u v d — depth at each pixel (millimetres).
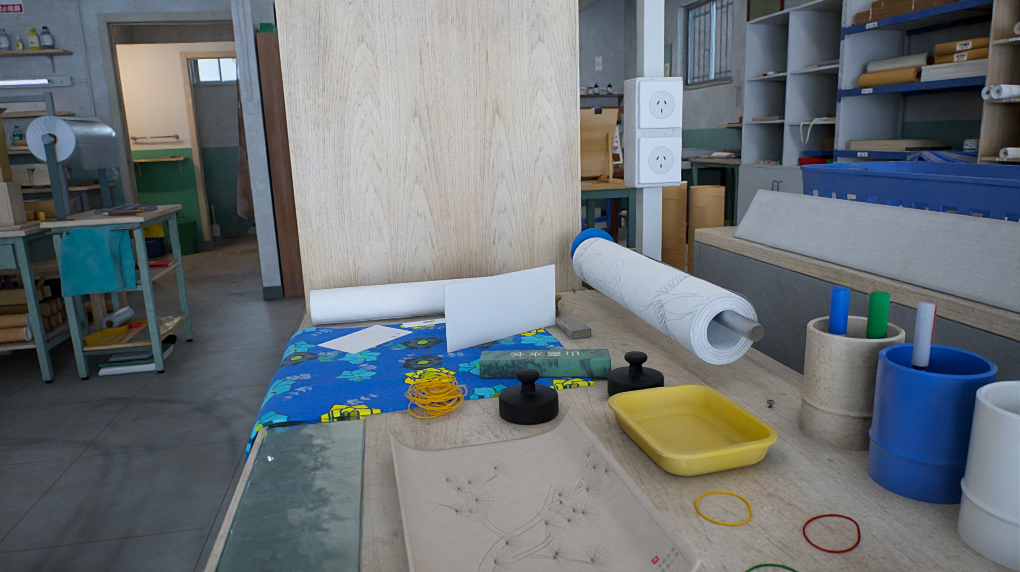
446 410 712
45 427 2625
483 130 1232
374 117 1187
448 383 726
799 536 476
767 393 739
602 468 554
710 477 564
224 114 8104
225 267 6070
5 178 2992
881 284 741
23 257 2991
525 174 1266
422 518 504
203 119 8067
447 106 1209
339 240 1222
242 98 4390
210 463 2287
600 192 2907
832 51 4790
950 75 3423
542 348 914
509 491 553
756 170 5228
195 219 7091
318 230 1210
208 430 2558
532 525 503
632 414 682
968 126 3826
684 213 1471
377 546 484
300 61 1142
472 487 562
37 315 3057
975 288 639
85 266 2971
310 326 1080
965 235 675
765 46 5284
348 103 1173
